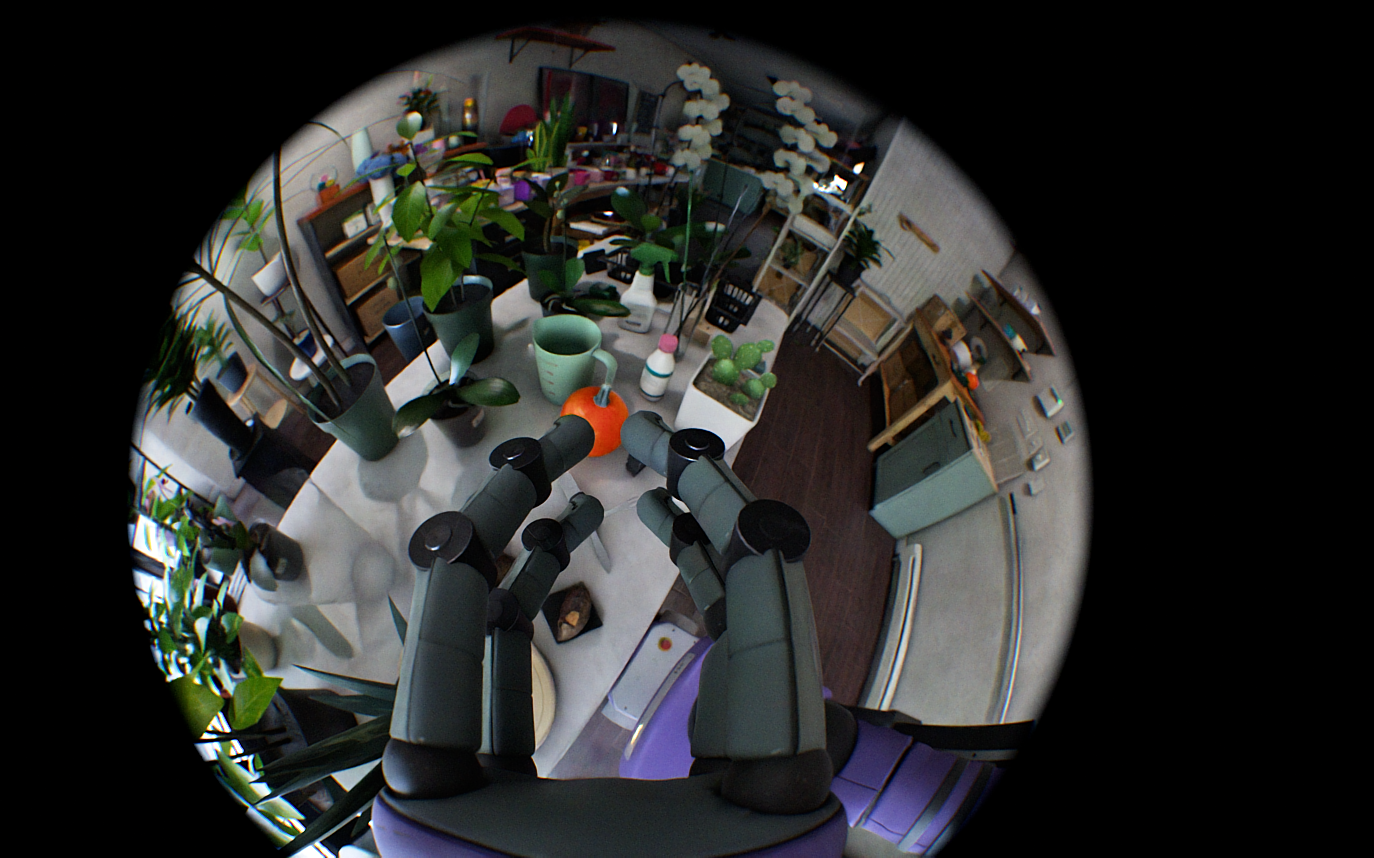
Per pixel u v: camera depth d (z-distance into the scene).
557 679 0.424
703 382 0.517
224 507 0.256
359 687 0.161
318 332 0.275
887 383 1.787
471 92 0.544
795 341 2.055
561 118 0.828
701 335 0.713
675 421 0.607
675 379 0.671
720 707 0.066
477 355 0.603
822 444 1.658
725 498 0.069
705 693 0.072
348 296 1.106
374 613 0.412
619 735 0.988
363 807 0.076
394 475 0.507
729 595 0.058
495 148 1.041
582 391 0.495
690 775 0.058
